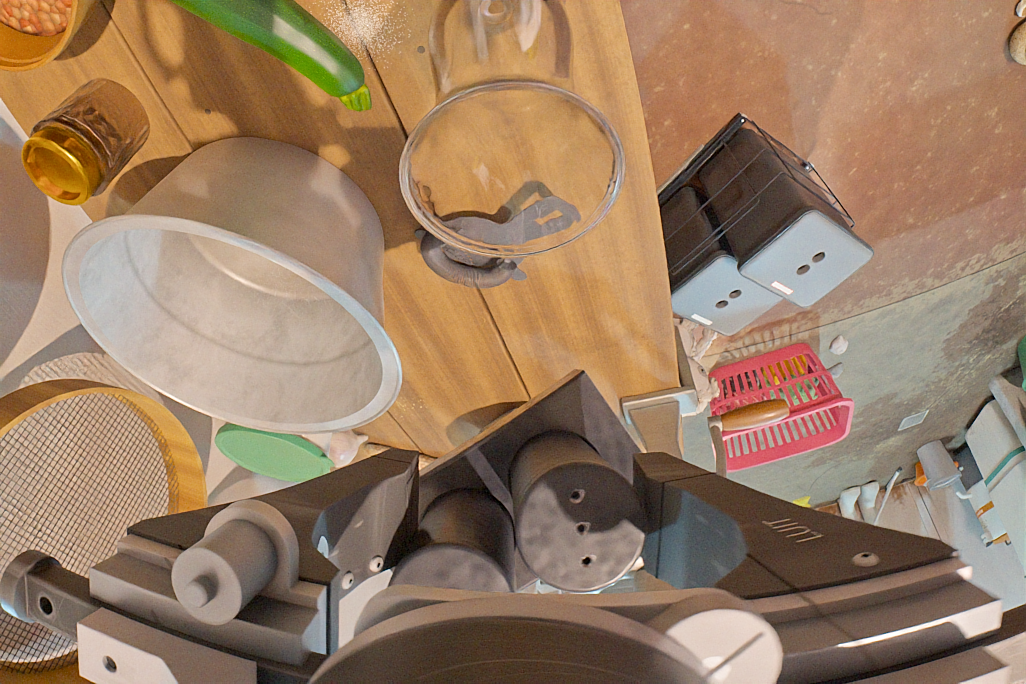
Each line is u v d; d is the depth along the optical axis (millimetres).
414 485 126
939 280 1380
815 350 1620
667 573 90
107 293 408
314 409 426
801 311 1524
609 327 497
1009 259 1292
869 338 1560
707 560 80
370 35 379
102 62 429
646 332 494
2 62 343
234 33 349
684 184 1339
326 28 364
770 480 2203
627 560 92
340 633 663
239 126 438
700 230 1163
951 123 1110
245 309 517
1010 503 1357
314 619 60
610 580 91
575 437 153
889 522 2084
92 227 321
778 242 940
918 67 1062
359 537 103
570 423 159
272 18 342
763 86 1168
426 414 631
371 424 667
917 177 1208
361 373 418
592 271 460
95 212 532
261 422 431
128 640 53
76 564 380
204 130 447
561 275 468
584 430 157
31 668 274
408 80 392
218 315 500
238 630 57
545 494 104
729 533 76
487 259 457
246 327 502
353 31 380
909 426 1866
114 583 63
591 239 441
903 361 1612
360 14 372
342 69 358
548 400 165
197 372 452
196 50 408
